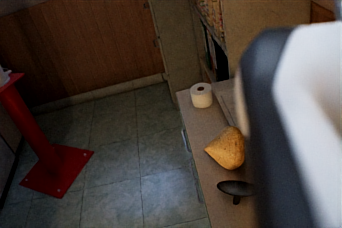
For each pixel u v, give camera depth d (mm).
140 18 2288
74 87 2610
